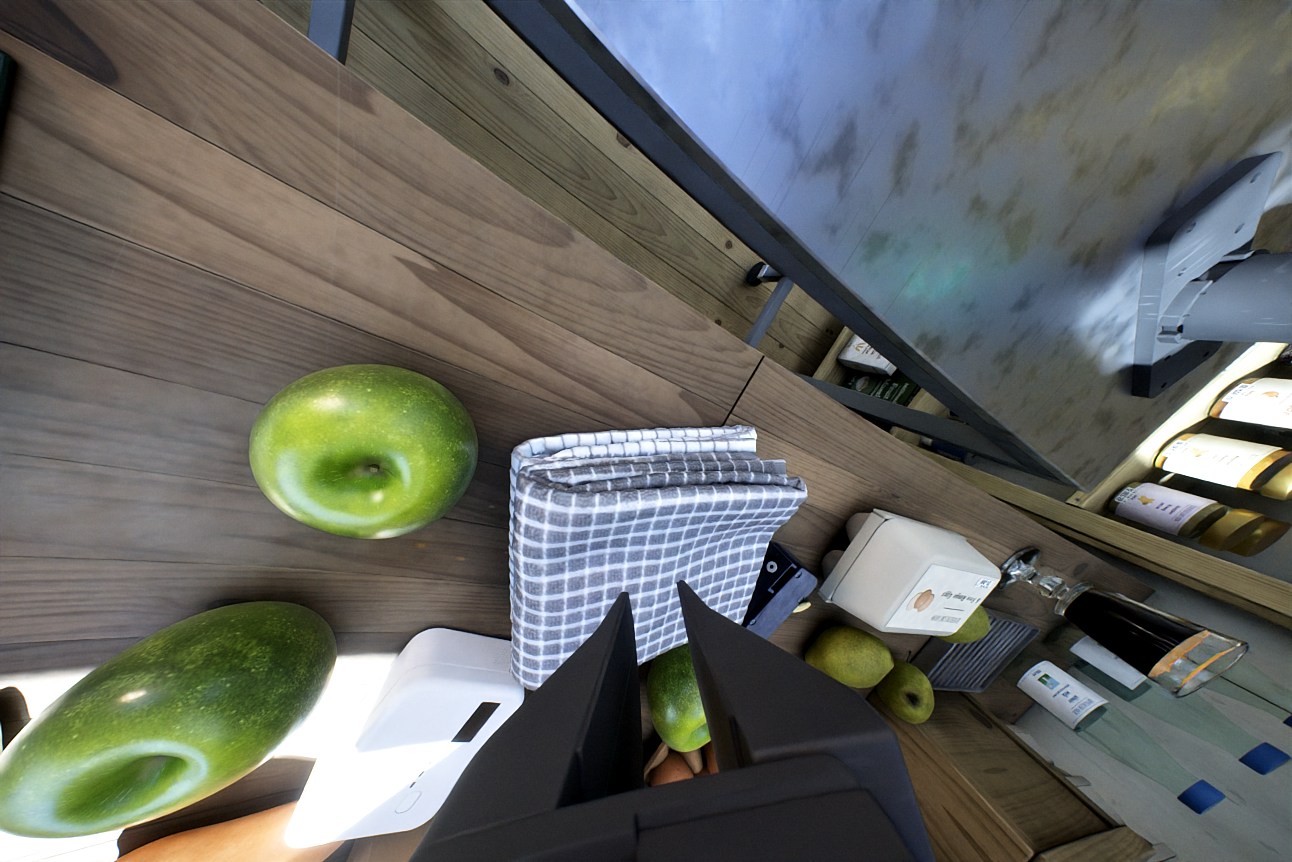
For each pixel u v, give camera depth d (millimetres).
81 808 153
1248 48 263
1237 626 769
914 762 517
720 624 91
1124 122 254
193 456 174
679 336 231
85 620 187
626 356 223
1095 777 829
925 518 429
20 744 148
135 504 175
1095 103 240
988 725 648
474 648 254
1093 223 283
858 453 341
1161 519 681
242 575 200
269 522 194
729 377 256
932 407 1005
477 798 56
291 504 135
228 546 192
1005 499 790
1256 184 306
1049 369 343
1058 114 234
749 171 183
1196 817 754
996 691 781
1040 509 748
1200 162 293
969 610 376
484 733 251
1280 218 353
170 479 175
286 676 176
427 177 162
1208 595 773
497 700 243
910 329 265
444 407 151
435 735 235
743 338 1283
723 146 174
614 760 76
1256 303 313
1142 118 258
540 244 185
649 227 1032
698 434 255
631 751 90
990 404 336
